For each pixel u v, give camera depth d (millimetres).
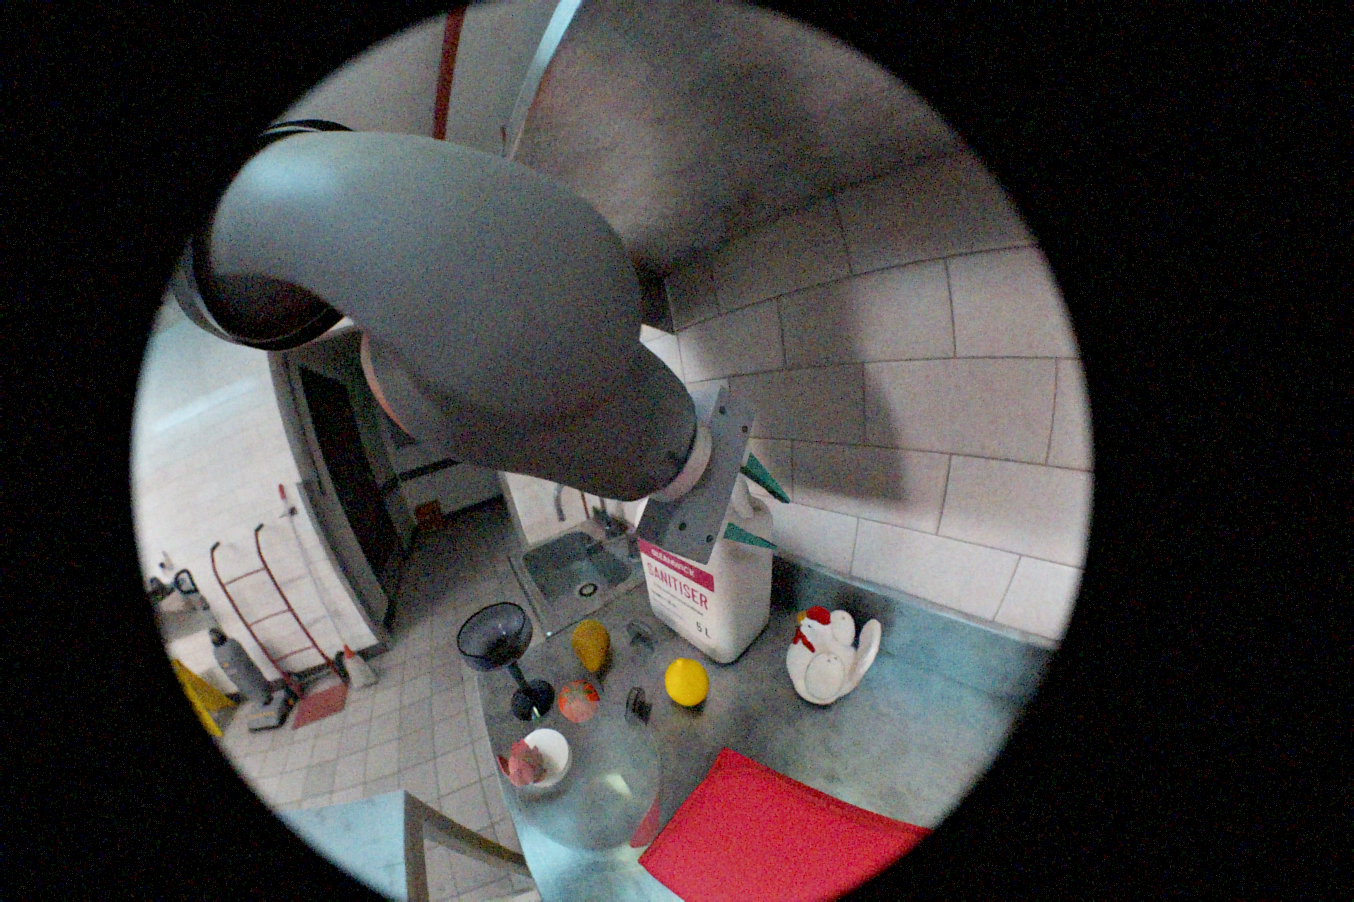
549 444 126
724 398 209
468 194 59
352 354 2533
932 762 132
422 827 188
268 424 1069
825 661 247
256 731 739
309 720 927
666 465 160
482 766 848
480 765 851
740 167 175
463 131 681
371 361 98
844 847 98
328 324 124
